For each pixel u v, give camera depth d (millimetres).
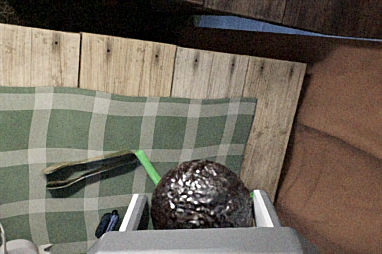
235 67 652
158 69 579
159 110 603
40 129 519
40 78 497
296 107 803
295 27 609
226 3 521
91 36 511
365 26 600
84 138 556
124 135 588
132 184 627
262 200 209
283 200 837
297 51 826
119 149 592
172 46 578
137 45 549
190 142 658
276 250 146
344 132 691
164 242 155
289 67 717
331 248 748
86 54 516
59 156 546
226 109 672
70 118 535
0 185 517
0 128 492
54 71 503
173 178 218
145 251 150
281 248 147
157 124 611
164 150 636
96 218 615
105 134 571
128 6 1246
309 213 771
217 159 704
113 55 536
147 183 642
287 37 828
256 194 217
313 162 799
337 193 734
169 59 583
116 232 164
